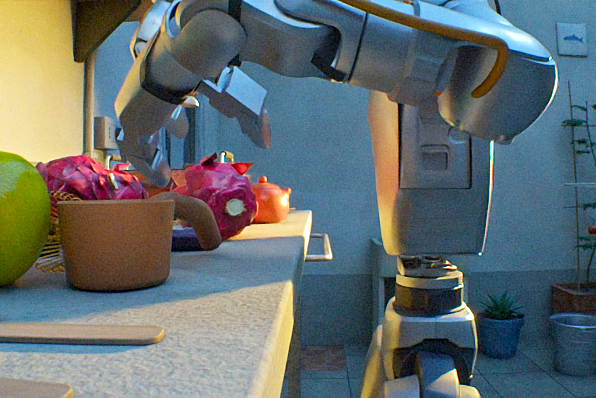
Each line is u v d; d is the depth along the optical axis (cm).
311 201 282.2
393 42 27.8
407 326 56.8
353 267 282.2
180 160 244.1
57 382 14.1
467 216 53.7
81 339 17.8
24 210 26.4
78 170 48.6
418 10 27.8
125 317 22.1
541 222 277.6
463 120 31.2
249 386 14.3
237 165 60.0
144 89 32.3
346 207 281.6
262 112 39.0
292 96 281.2
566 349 219.4
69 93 108.4
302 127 281.4
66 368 15.3
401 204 54.3
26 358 16.1
